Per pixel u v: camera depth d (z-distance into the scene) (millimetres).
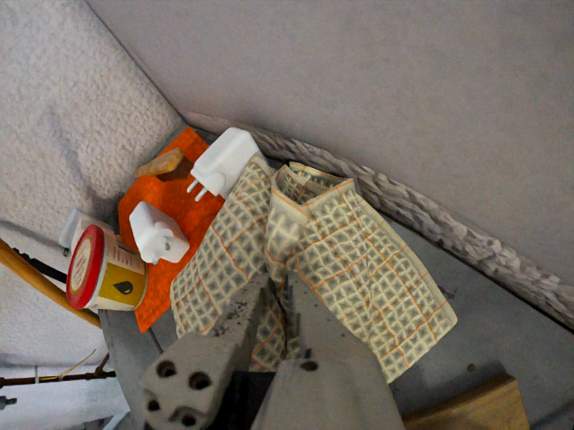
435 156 82
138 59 228
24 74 114
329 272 119
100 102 239
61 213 255
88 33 157
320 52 78
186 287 118
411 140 87
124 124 297
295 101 127
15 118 130
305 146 176
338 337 58
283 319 115
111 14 132
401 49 52
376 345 107
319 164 186
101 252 149
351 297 112
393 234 144
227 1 71
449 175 82
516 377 53
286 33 77
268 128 189
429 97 60
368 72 72
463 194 82
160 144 382
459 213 95
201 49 128
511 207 58
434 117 66
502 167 52
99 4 119
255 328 78
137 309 194
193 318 102
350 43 64
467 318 92
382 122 92
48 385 260
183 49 140
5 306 167
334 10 53
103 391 476
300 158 203
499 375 60
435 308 102
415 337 97
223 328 64
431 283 113
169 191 274
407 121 79
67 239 213
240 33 92
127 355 170
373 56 63
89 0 117
